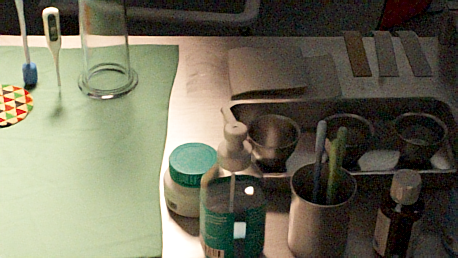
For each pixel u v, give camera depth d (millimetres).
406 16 2920
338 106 1076
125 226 950
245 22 2780
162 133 1073
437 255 924
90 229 945
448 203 901
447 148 1055
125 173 1016
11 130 1075
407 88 1154
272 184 981
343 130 841
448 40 1230
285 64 1156
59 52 1207
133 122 1089
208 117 1101
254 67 1149
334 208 862
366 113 1084
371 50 1223
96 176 1011
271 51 1178
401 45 1233
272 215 967
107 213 965
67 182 1003
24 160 1032
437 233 949
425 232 950
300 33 2909
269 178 966
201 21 2784
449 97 1140
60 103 1118
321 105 1074
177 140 1066
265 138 1045
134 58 1197
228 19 2775
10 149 1047
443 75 1178
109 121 1090
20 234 938
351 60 1201
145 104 1118
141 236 938
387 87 1155
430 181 990
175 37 1242
